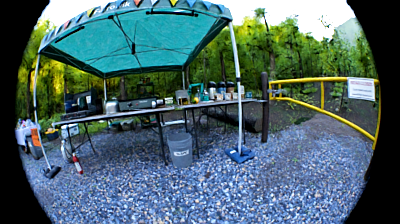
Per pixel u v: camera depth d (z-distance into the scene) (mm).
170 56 3391
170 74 10358
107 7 584
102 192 643
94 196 544
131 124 3115
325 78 617
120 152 1591
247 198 673
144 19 1833
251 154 1246
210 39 1791
